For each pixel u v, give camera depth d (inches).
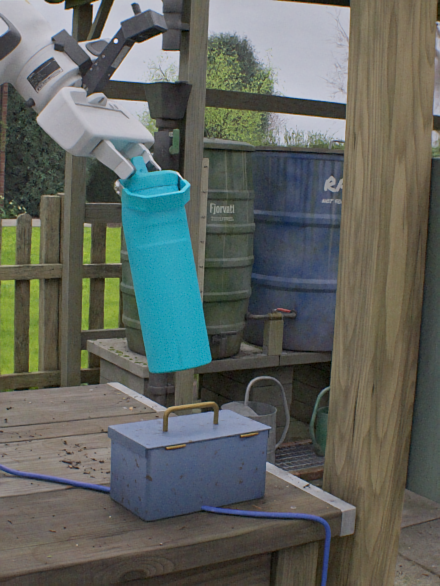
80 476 48.87
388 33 43.55
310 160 152.26
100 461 51.51
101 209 162.16
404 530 121.72
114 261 438.59
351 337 47.07
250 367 150.32
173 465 43.15
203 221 139.88
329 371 168.14
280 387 144.16
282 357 153.52
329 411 48.87
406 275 46.10
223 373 161.84
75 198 158.40
